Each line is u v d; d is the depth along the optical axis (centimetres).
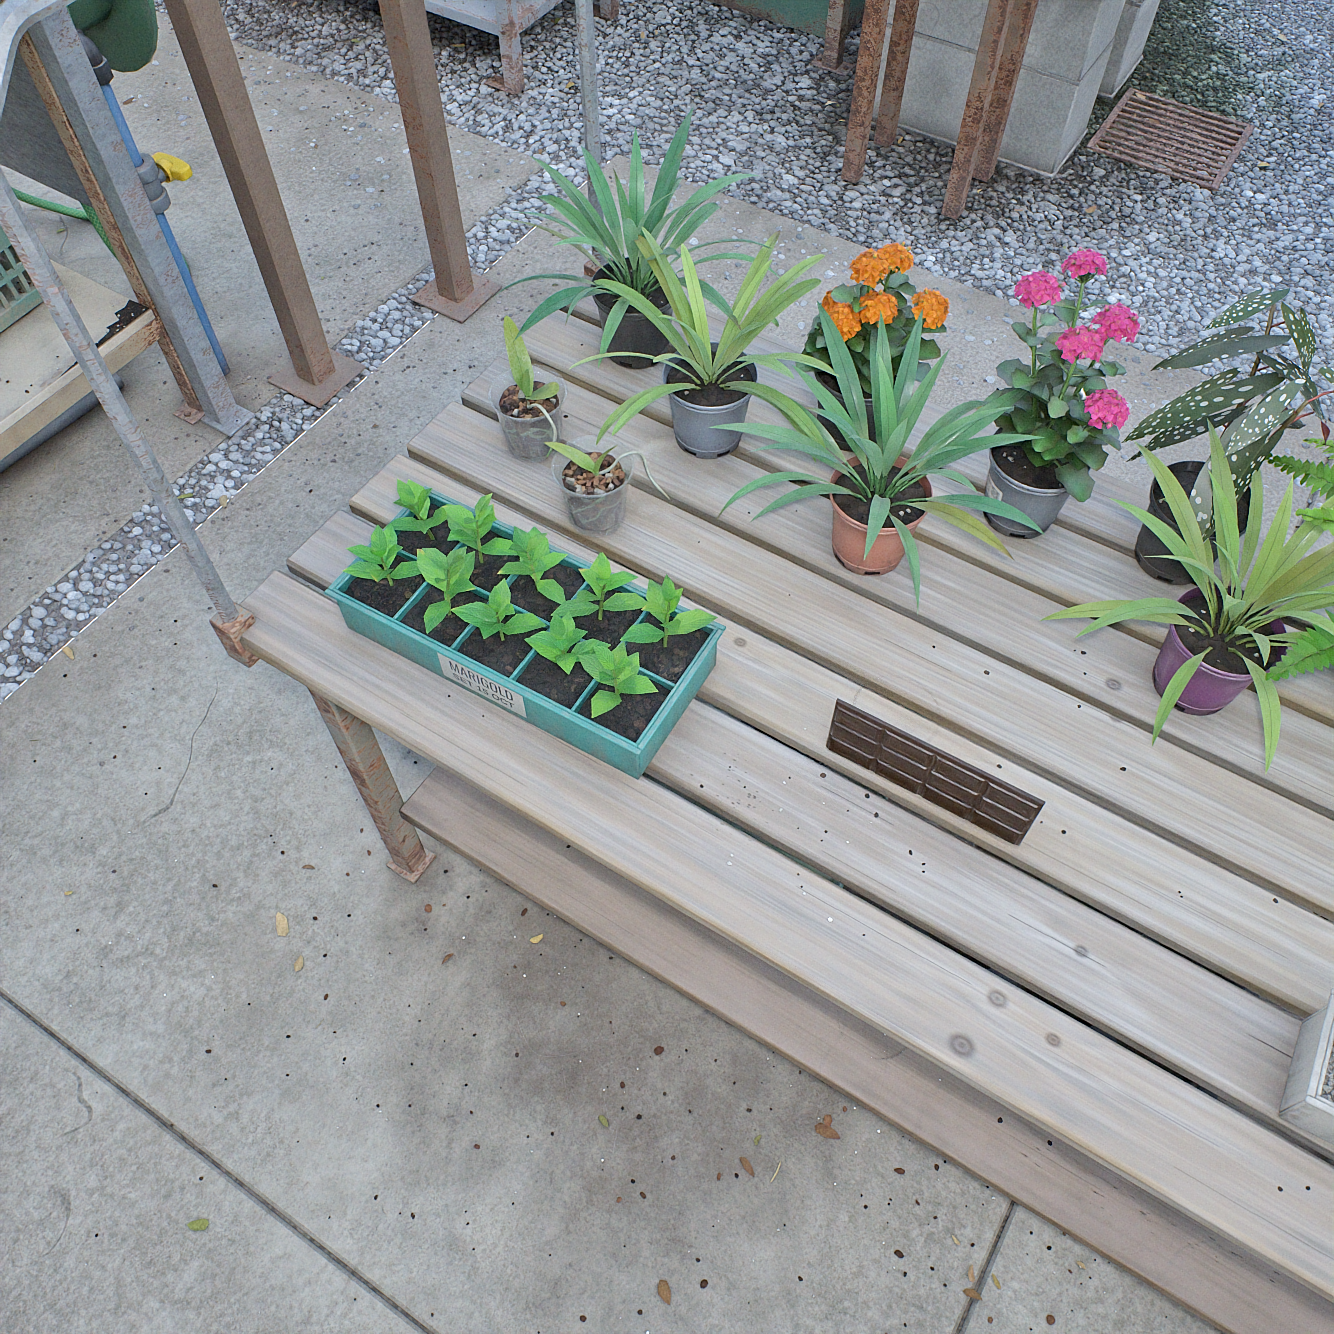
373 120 240.6
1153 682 97.0
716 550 105.2
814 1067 116.4
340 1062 133.2
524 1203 124.9
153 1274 121.0
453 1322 118.6
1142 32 242.8
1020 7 201.1
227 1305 119.4
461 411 115.2
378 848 148.2
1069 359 88.7
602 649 85.5
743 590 102.6
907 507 98.3
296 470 185.1
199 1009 136.6
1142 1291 120.2
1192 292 210.5
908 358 95.1
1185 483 99.8
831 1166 126.9
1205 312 206.7
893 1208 124.6
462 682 95.7
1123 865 87.9
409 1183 126.0
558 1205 124.7
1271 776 92.3
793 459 111.6
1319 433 189.7
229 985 138.2
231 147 159.0
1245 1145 76.6
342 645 99.3
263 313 206.5
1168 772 92.3
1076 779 92.2
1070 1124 77.4
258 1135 128.7
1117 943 84.5
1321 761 92.9
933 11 218.8
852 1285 120.5
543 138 236.8
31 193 226.5
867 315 98.8
